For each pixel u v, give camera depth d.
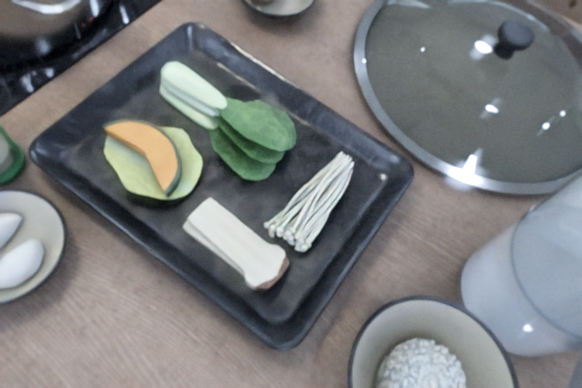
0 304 0.310
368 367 0.329
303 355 0.344
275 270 0.350
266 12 0.463
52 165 0.364
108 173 0.380
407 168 0.404
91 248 0.358
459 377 0.311
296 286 0.359
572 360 0.371
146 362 0.328
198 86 0.397
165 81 0.405
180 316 0.345
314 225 0.371
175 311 0.346
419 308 0.331
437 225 0.409
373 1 0.526
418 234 0.402
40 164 0.358
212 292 0.334
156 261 0.360
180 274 0.334
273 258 0.354
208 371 0.331
